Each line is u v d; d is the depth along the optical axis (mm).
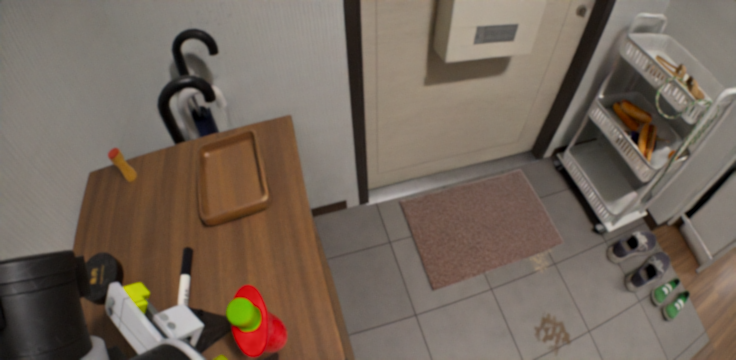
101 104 518
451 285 1232
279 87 865
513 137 1475
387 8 831
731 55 769
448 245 1314
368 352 1091
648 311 1139
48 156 351
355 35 808
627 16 979
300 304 345
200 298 342
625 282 1208
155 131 763
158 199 416
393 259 1290
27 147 304
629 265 1262
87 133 463
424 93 1116
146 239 380
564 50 1123
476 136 1389
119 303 183
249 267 366
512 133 1449
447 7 811
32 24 301
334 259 1286
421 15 875
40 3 312
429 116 1213
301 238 389
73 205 399
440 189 1477
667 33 1018
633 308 1152
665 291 1140
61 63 389
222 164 444
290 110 938
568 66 1199
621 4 928
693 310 1120
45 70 346
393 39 915
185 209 408
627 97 1250
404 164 1395
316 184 1236
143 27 600
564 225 1378
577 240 1336
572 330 1119
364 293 1212
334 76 894
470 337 1120
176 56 628
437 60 1019
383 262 1283
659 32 984
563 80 1251
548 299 1193
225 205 407
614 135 1126
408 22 883
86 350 105
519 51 958
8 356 70
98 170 445
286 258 374
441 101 1169
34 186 313
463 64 1060
